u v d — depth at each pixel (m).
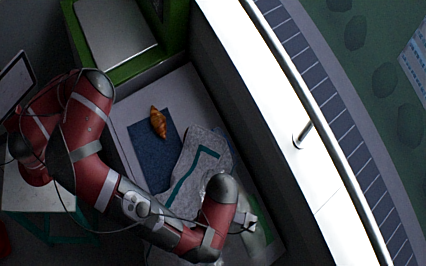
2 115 1.049
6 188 1.384
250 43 1.207
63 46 1.981
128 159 1.367
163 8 1.354
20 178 1.403
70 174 0.752
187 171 1.279
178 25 1.395
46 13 1.733
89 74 0.808
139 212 0.759
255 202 1.195
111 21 1.580
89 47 1.526
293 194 1.063
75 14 1.623
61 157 0.749
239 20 1.248
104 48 1.521
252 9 1.074
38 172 1.365
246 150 1.323
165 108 1.448
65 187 0.771
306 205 0.982
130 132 1.408
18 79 1.030
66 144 0.757
